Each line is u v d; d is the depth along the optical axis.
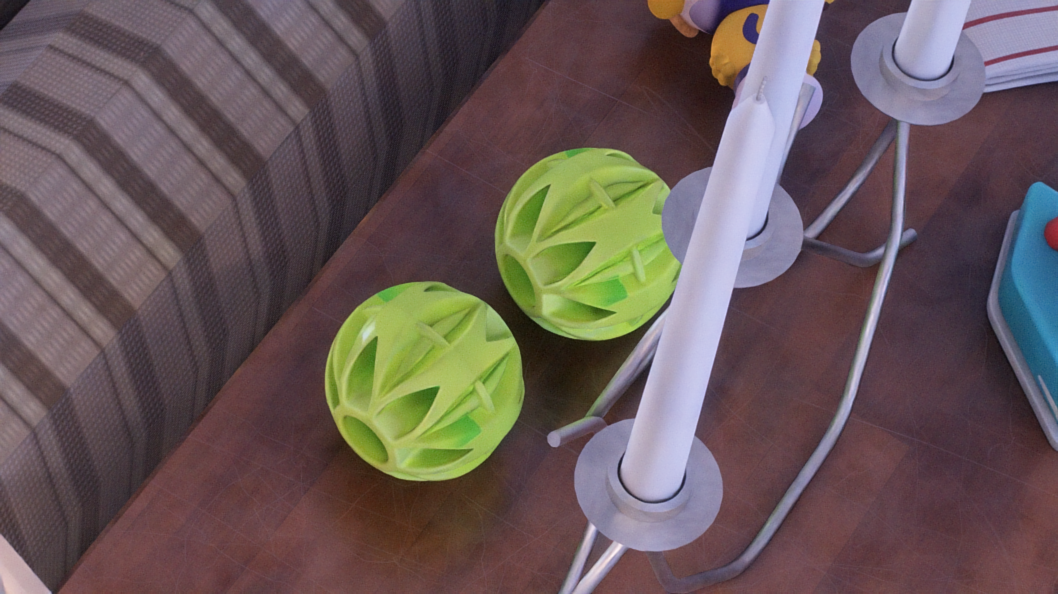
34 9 1.321
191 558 1.147
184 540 1.151
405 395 1.131
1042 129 1.295
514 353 1.148
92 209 1.239
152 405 1.282
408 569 1.155
